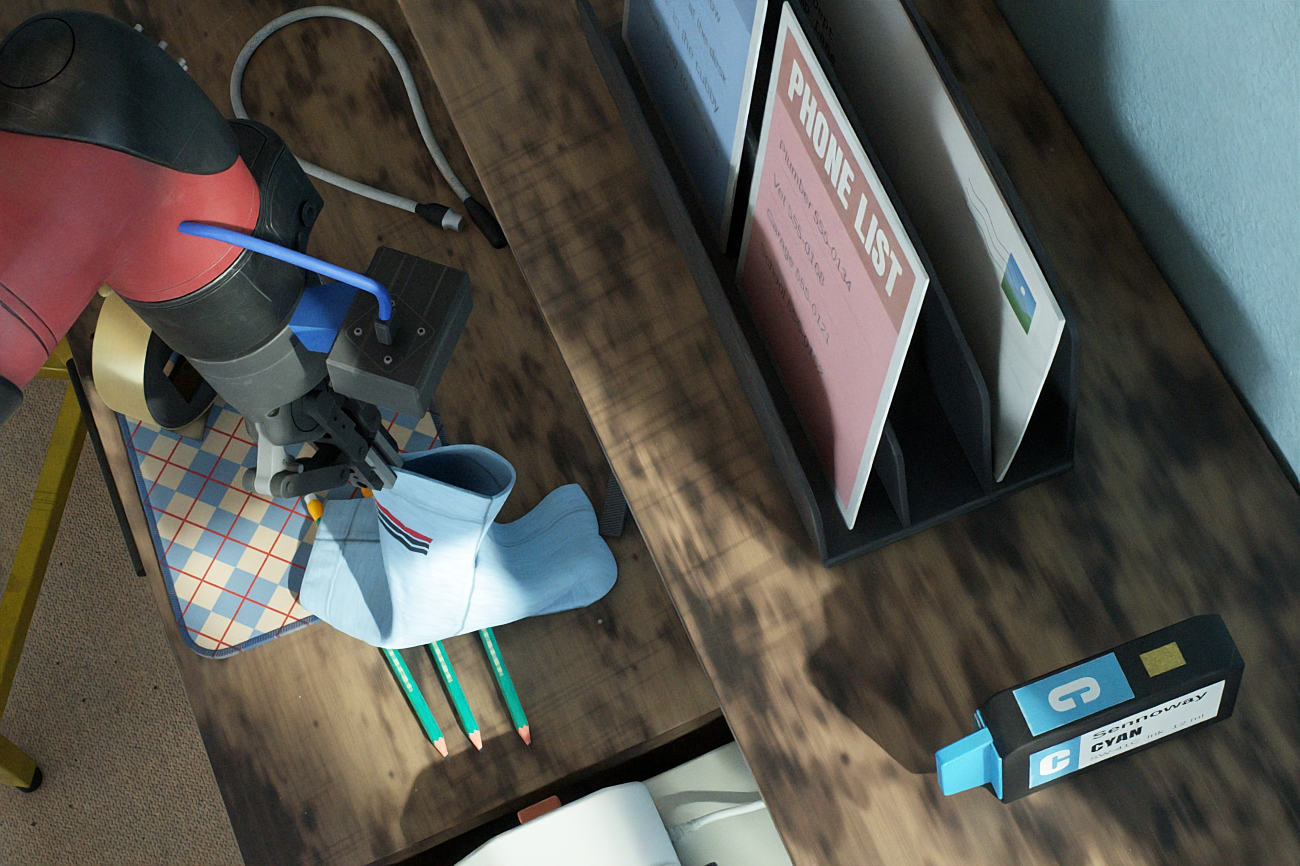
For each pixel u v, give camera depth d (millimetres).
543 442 1369
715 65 809
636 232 883
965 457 816
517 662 1312
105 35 964
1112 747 750
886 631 800
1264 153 699
